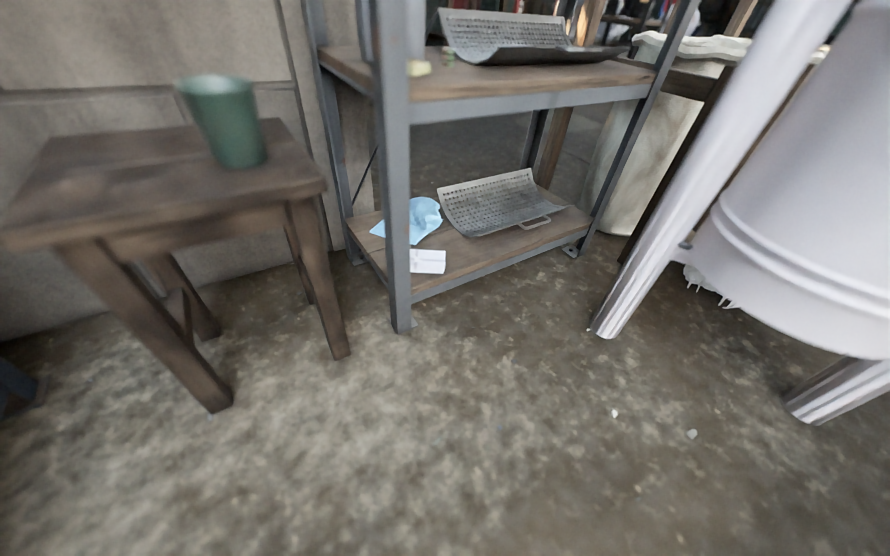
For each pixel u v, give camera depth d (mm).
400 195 559
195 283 855
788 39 426
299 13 643
